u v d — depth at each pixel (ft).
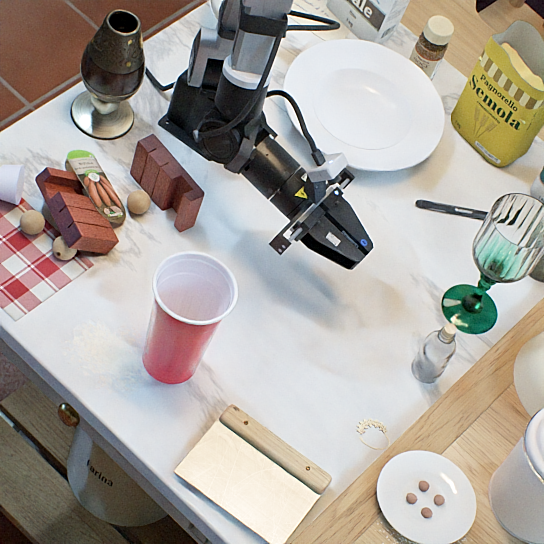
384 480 6.063
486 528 6.111
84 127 6.802
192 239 6.637
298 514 5.999
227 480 6.007
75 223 6.304
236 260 6.631
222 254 6.631
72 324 6.267
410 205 7.026
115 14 6.456
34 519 8.153
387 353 6.552
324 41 7.273
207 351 6.347
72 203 6.384
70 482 8.276
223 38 6.415
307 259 6.723
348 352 6.508
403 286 6.765
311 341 6.494
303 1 7.566
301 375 6.390
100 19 11.034
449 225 7.016
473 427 6.354
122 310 6.359
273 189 6.240
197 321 5.776
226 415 6.123
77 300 6.335
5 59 10.631
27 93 10.516
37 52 10.732
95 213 6.463
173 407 6.167
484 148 7.235
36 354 6.154
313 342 6.494
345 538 5.940
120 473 7.808
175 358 6.036
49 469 8.327
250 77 6.049
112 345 6.255
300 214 6.230
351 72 7.283
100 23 11.013
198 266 5.993
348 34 7.521
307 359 6.440
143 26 11.095
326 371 6.430
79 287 6.371
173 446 6.072
